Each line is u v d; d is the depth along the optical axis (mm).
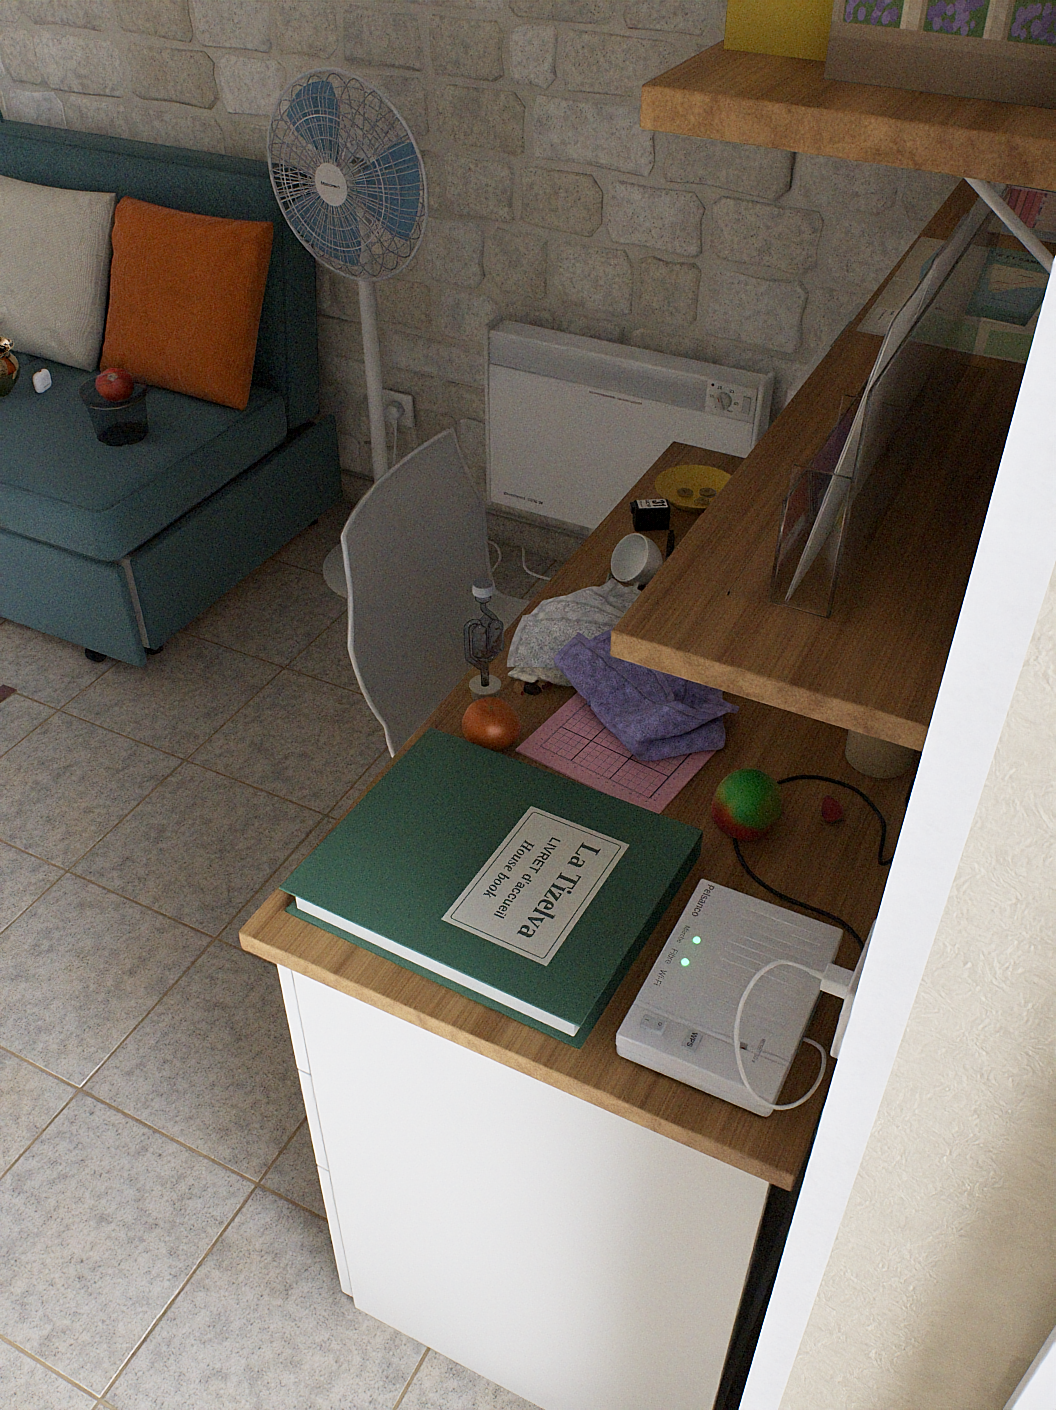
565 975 1105
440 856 1216
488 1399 1566
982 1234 765
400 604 1845
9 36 2919
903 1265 823
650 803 1322
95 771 2461
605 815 1260
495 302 2740
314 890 1181
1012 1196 732
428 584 1914
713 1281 1174
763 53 677
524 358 2661
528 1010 1109
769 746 1397
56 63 2903
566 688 1475
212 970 2087
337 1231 1537
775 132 607
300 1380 1583
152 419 2688
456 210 2646
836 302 2385
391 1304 1589
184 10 2672
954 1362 862
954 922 631
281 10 2567
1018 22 581
